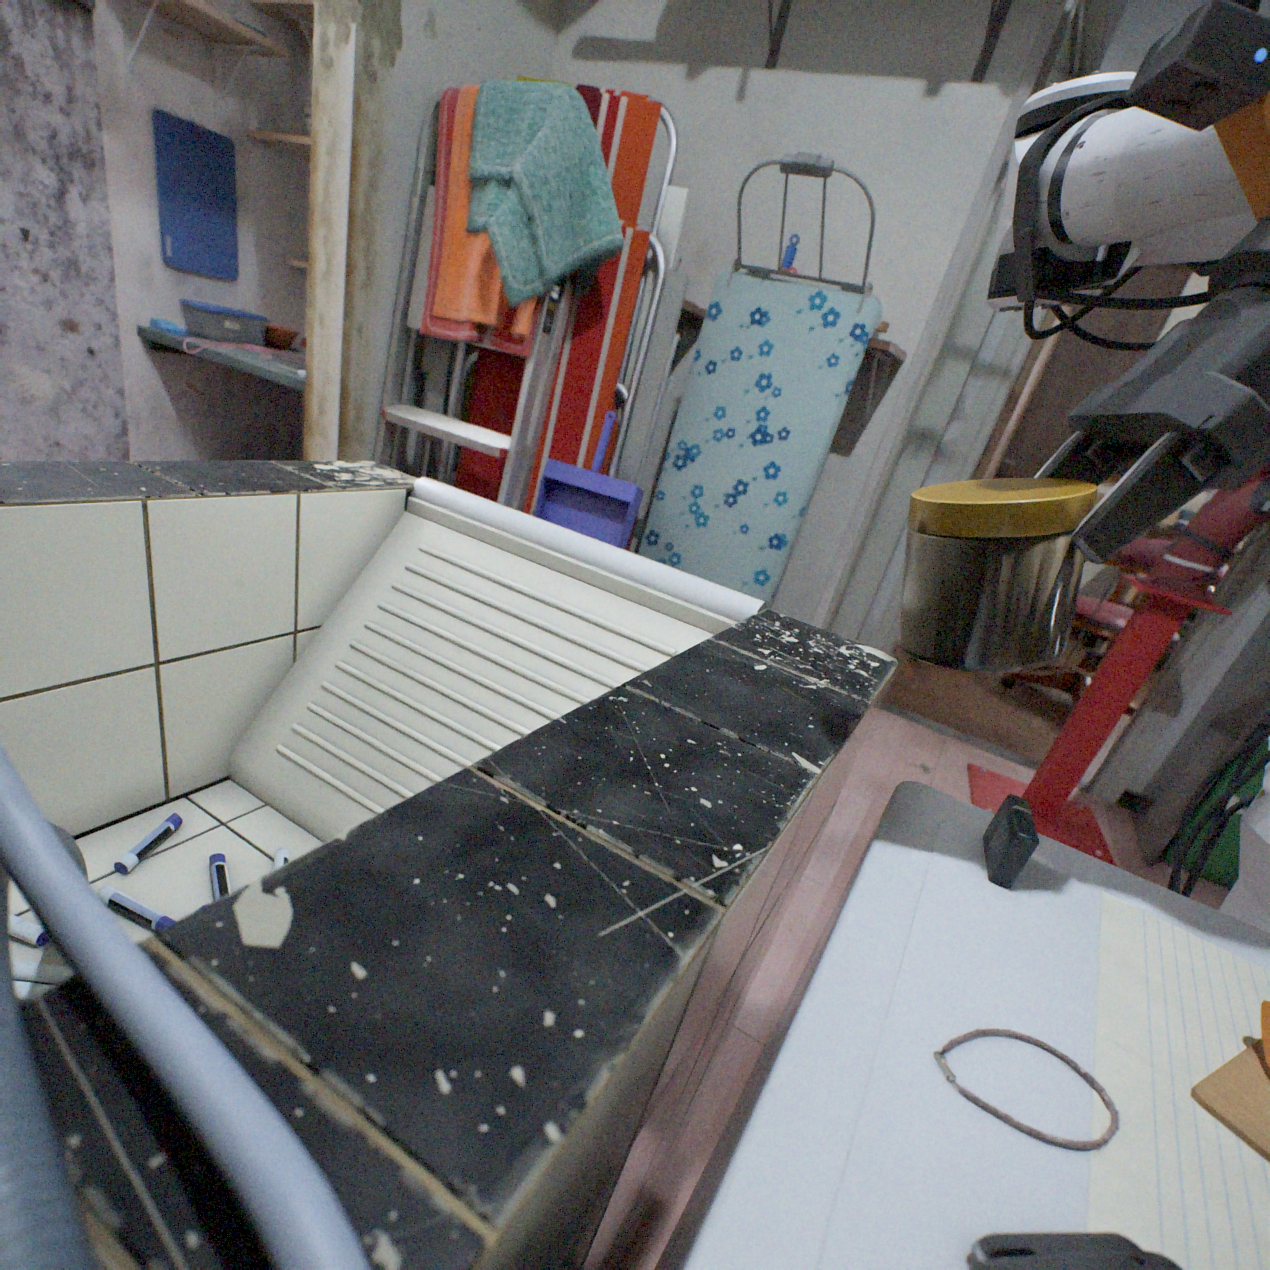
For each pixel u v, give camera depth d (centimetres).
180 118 195.2
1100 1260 22.4
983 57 139.2
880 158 154.1
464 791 31.9
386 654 77.0
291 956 22.1
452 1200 17.2
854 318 141.7
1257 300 33.4
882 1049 29.2
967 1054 30.0
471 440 165.2
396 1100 18.9
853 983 32.4
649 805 34.1
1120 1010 34.6
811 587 189.5
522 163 137.5
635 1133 35.7
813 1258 21.6
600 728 40.0
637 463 166.3
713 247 176.3
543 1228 22.2
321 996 21.1
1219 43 29.9
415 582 79.8
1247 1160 28.3
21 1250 11.7
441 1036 20.8
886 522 277.8
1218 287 36.9
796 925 168.5
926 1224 23.2
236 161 212.5
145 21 175.5
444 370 177.2
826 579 186.9
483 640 74.8
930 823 47.4
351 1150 17.5
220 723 74.2
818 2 151.3
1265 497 190.1
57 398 198.8
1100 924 40.9
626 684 46.2
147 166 194.7
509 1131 18.8
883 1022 30.7
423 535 82.1
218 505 64.0
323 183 153.5
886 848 43.4
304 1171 14.5
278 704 77.8
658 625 70.6
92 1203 15.4
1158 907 44.3
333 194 153.1
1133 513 34.9
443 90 151.4
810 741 44.7
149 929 58.7
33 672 56.7
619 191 156.8
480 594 76.7
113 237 194.8
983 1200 24.4
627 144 153.1
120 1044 18.5
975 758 282.6
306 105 208.1
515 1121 19.1
